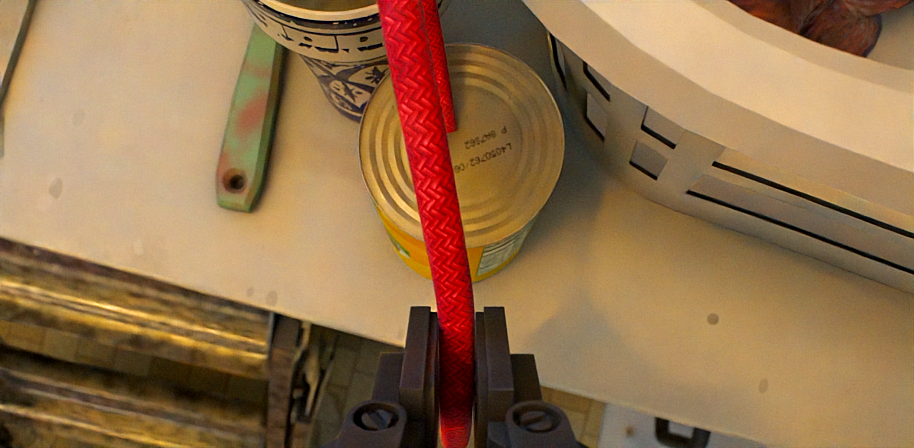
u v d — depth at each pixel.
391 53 0.129
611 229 0.344
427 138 0.132
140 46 0.350
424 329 0.154
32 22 0.352
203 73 0.350
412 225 0.246
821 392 0.341
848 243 0.338
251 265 0.349
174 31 0.350
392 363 0.157
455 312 0.152
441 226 0.139
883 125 0.123
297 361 0.738
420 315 0.160
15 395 0.961
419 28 0.128
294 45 0.240
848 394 0.341
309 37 0.229
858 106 0.122
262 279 0.349
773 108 0.124
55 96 0.352
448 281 0.147
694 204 0.311
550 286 0.345
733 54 0.123
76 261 0.669
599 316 0.344
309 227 0.348
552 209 0.345
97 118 0.351
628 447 1.255
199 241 0.350
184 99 0.350
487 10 0.345
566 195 0.344
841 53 0.124
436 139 0.132
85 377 0.830
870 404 0.341
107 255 0.352
